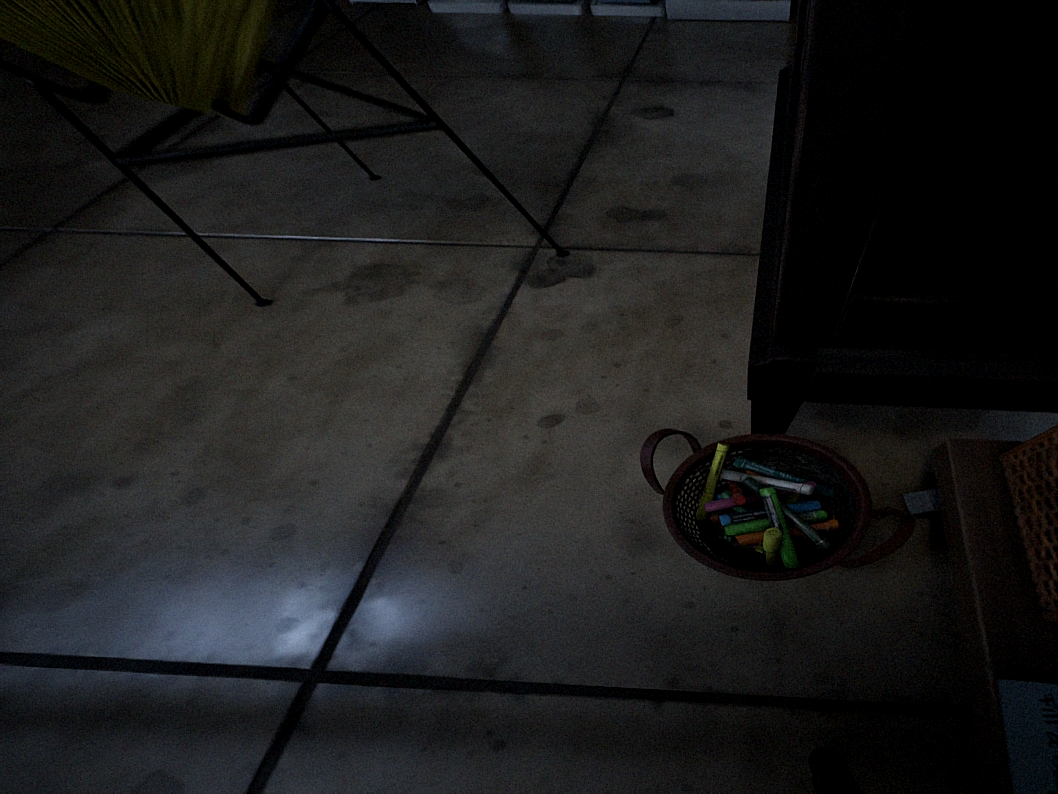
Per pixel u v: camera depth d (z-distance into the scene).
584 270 0.675
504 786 0.354
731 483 0.398
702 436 0.523
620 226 0.732
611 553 0.451
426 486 0.489
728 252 0.701
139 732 0.372
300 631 0.413
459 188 0.788
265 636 0.411
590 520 0.469
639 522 0.468
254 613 0.421
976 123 0.146
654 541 0.458
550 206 0.760
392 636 0.411
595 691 0.390
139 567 0.443
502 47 1.108
